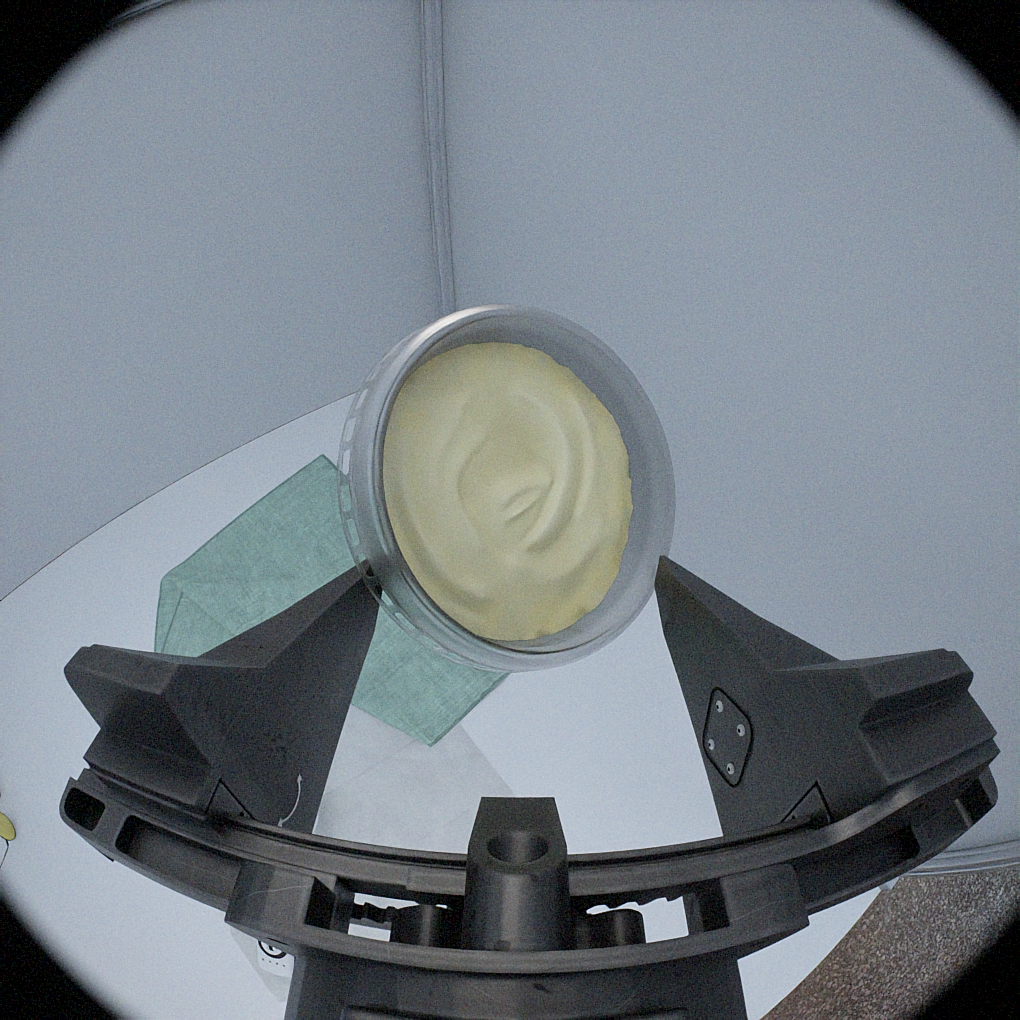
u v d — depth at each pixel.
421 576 0.109
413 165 0.468
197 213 0.356
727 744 0.084
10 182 0.157
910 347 0.179
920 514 0.214
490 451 0.123
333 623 0.096
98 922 0.210
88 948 0.179
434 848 0.341
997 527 0.163
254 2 0.192
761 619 0.088
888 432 0.216
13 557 0.422
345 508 0.557
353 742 0.396
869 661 0.056
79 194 0.238
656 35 0.179
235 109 0.290
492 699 0.429
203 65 0.224
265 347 0.542
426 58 0.343
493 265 0.513
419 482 0.110
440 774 0.383
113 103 0.189
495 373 0.124
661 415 0.400
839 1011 0.559
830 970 0.682
